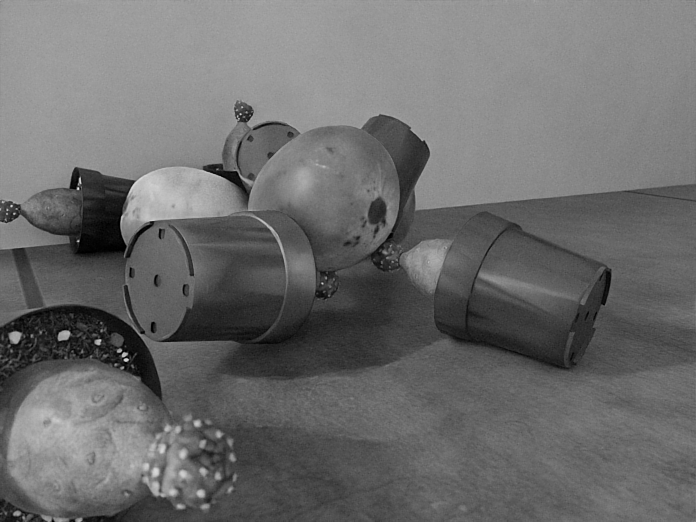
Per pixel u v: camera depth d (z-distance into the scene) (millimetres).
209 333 358
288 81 829
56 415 184
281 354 412
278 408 338
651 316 508
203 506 169
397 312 503
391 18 898
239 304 357
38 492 183
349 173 425
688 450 306
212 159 796
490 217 419
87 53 683
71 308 225
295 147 448
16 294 526
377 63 903
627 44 1230
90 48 683
